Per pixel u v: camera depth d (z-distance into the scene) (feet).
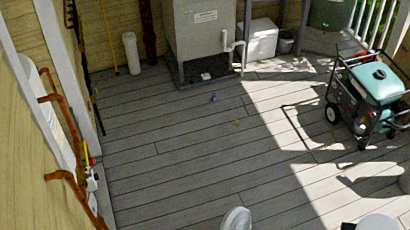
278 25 12.936
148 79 11.568
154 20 11.335
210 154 9.535
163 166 9.292
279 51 12.423
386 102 8.560
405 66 9.756
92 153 9.349
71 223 3.891
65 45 7.547
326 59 12.169
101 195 8.439
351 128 10.042
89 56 11.408
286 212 8.327
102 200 8.345
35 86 5.138
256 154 9.507
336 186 8.757
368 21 11.419
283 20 13.085
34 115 3.422
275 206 8.447
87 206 3.768
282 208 8.403
